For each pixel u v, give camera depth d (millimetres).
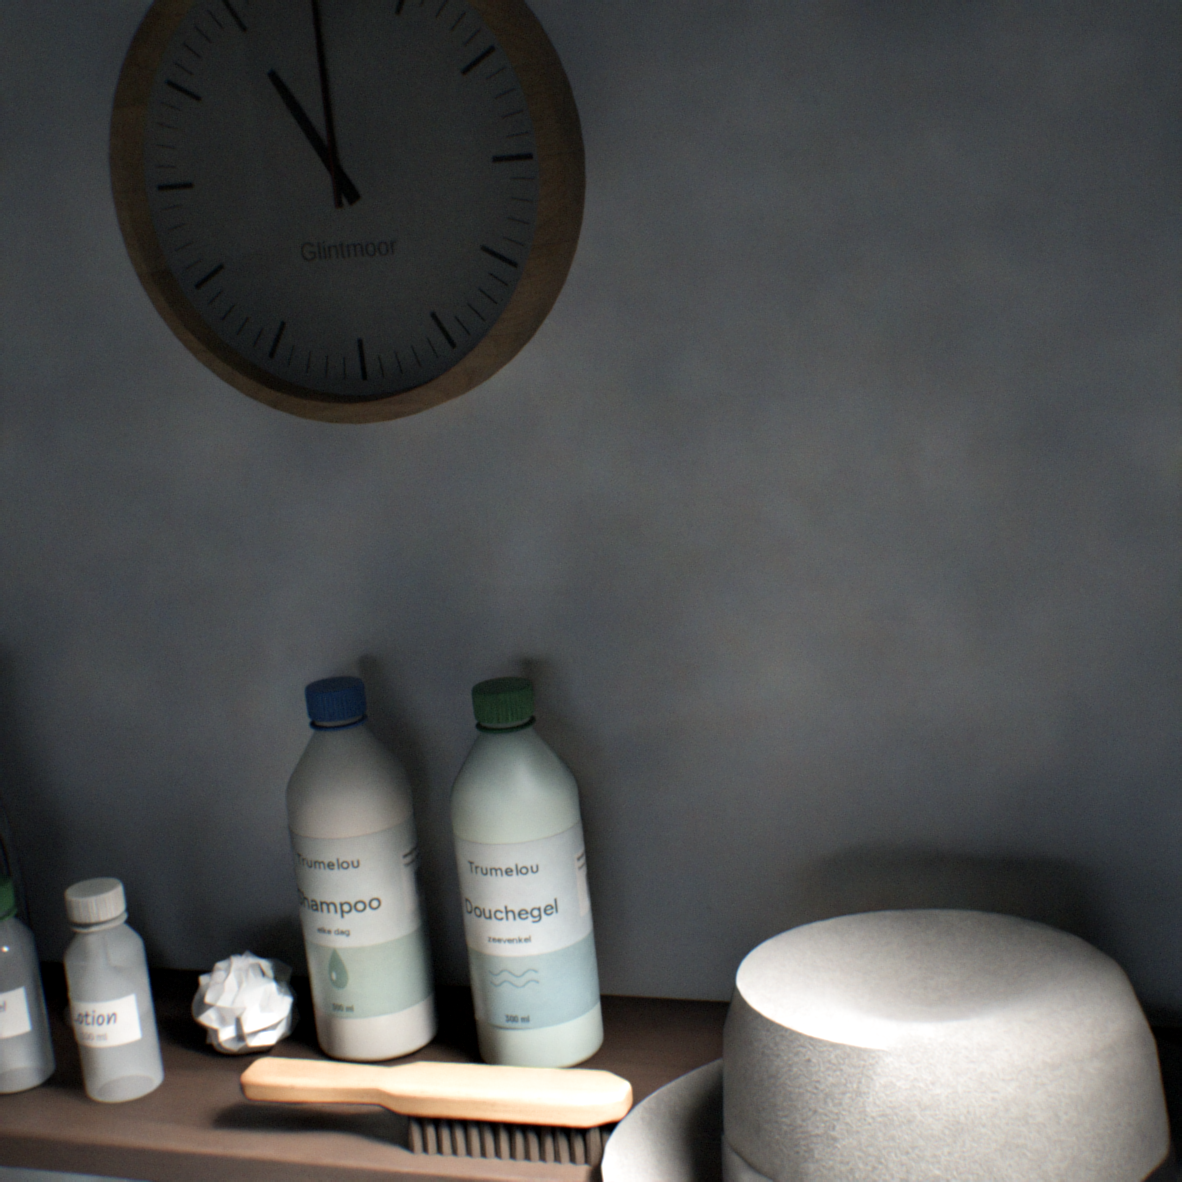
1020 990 921
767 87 1037
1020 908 1101
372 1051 1130
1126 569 1038
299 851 1116
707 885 1157
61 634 1257
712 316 1075
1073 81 989
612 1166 971
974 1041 863
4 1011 1128
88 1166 1085
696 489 1102
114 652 1247
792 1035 893
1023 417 1036
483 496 1143
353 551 1178
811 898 1139
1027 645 1064
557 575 1140
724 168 1054
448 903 1215
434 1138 1029
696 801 1147
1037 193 1007
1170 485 1021
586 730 1158
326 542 1182
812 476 1079
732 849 1147
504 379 1122
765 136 1043
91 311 1194
